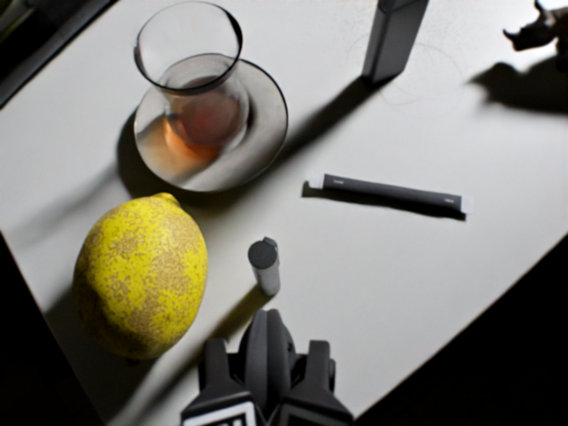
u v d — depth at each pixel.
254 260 0.221
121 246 0.239
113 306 0.233
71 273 0.309
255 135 0.322
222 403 0.111
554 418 0.926
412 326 0.291
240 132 0.332
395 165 0.325
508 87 0.343
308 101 0.343
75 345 0.293
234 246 0.311
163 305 0.239
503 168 0.322
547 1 0.370
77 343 0.294
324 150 0.331
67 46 0.369
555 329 0.986
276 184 0.324
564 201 0.313
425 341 0.287
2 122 0.349
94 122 0.345
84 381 0.286
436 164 0.325
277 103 0.329
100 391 0.284
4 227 0.321
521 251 0.303
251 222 0.316
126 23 0.373
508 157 0.325
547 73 0.346
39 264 0.311
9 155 0.339
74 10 0.341
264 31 0.365
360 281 0.301
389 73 0.340
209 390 0.115
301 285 0.302
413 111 0.338
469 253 0.304
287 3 0.373
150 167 0.317
